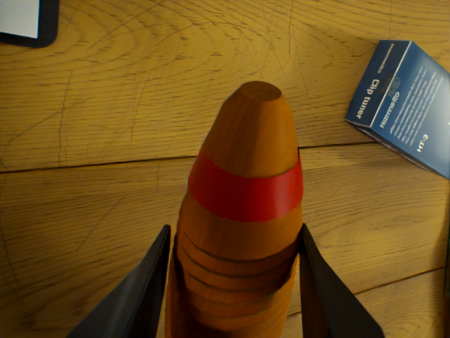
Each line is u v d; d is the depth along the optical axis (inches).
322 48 13.92
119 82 10.93
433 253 19.16
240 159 7.28
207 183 7.58
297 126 14.00
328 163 15.01
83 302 11.59
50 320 11.28
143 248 12.11
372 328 6.91
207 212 7.69
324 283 7.68
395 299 18.37
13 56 9.78
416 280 18.88
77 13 10.22
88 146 10.87
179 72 11.64
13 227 10.43
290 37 13.22
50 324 11.30
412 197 17.72
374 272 17.37
